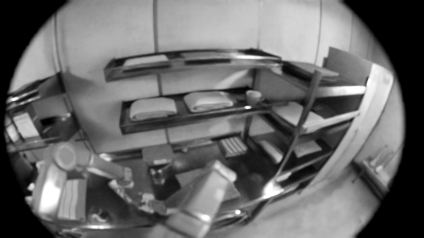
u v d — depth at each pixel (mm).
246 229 1494
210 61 746
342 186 1819
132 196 934
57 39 556
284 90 1303
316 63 1214
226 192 990
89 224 698
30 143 643
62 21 518
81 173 1036
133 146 1220
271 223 1529
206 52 882
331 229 1278
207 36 875
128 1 602
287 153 959
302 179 1475
